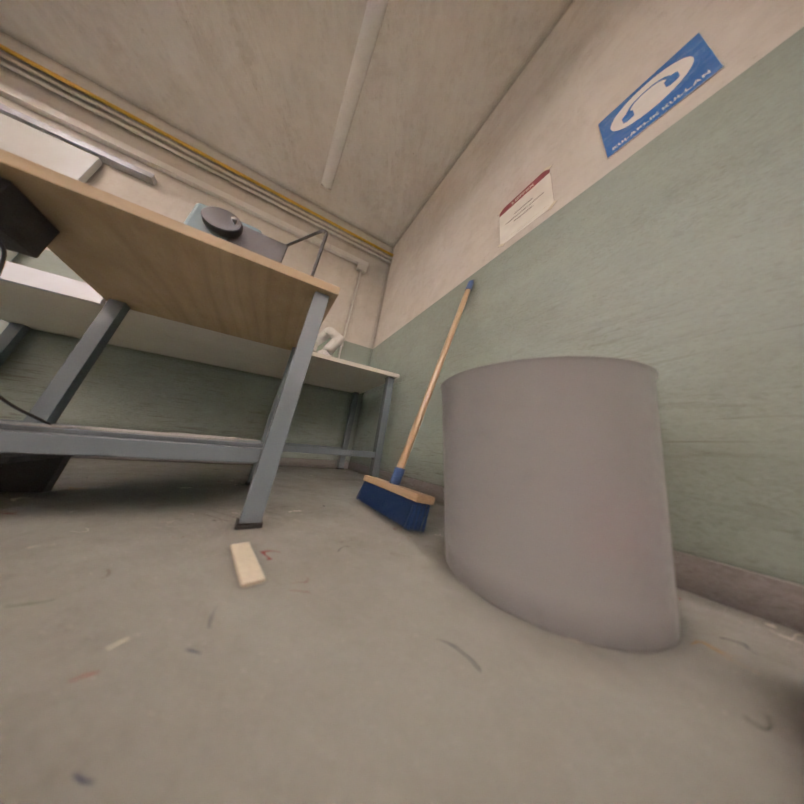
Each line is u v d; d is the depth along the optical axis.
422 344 1.307
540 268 0.777
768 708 0.184
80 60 1.370
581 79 0.872
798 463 0.318
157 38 1.268
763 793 0.134
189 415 1.322
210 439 0.496
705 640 0.254
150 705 0.149
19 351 1.073
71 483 0.646
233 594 0.259
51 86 1.319
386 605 0.264
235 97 1.463
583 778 0.133
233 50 1.285
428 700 0.167
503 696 0.175
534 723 0.159
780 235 0.386
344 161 1.744
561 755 0.142
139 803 0.110
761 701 0.189
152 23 1.222
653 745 0.152
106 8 1.190
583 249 0.669
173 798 0.112
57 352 1.130
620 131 0.676
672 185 0.533
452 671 0.191
